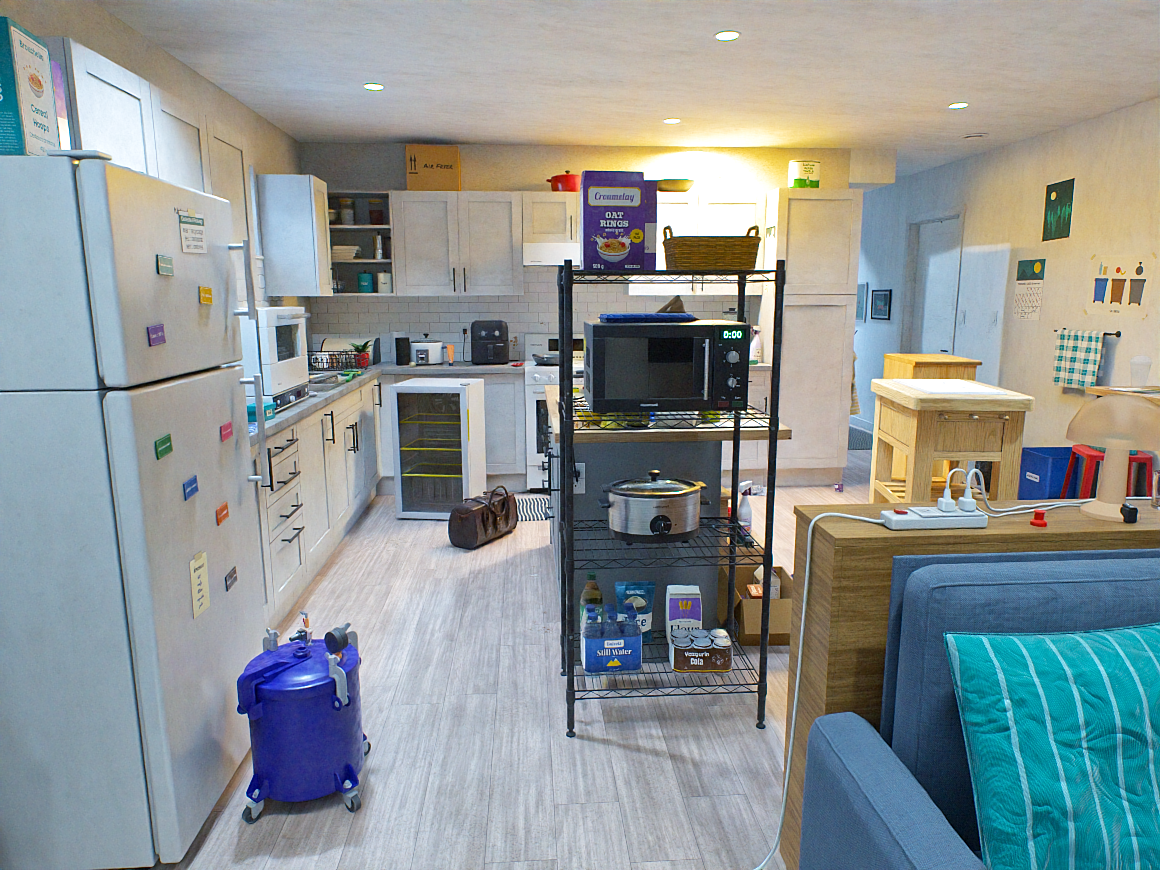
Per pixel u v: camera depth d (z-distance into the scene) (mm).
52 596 1725
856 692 1568
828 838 1408
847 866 1326
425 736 2478
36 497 1683
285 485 3237
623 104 4465
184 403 1928
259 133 4688
